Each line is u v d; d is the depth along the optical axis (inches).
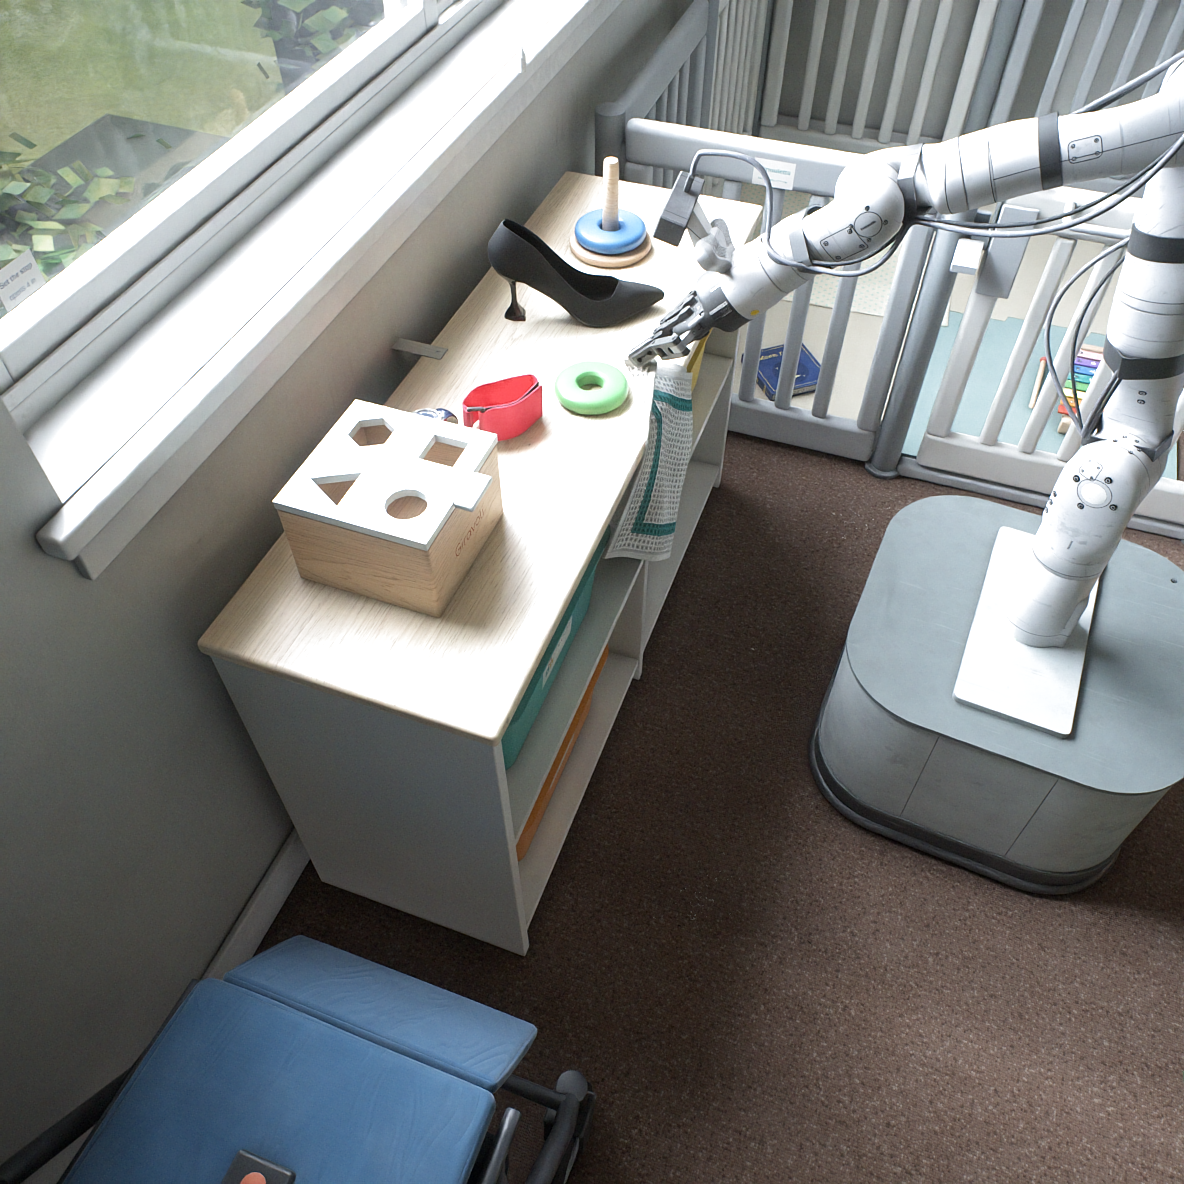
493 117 56.61
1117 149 36.23
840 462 82.17
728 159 66.88
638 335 53.94
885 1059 52.43
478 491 39.60
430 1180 33.29
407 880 53.45
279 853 56.35
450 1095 35.12
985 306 68.09
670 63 76.02
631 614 62.98
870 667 54.25
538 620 41.21
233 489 43.30
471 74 56.32
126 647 39.40
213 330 40.71
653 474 50.50
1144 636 55.60
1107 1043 52.97
